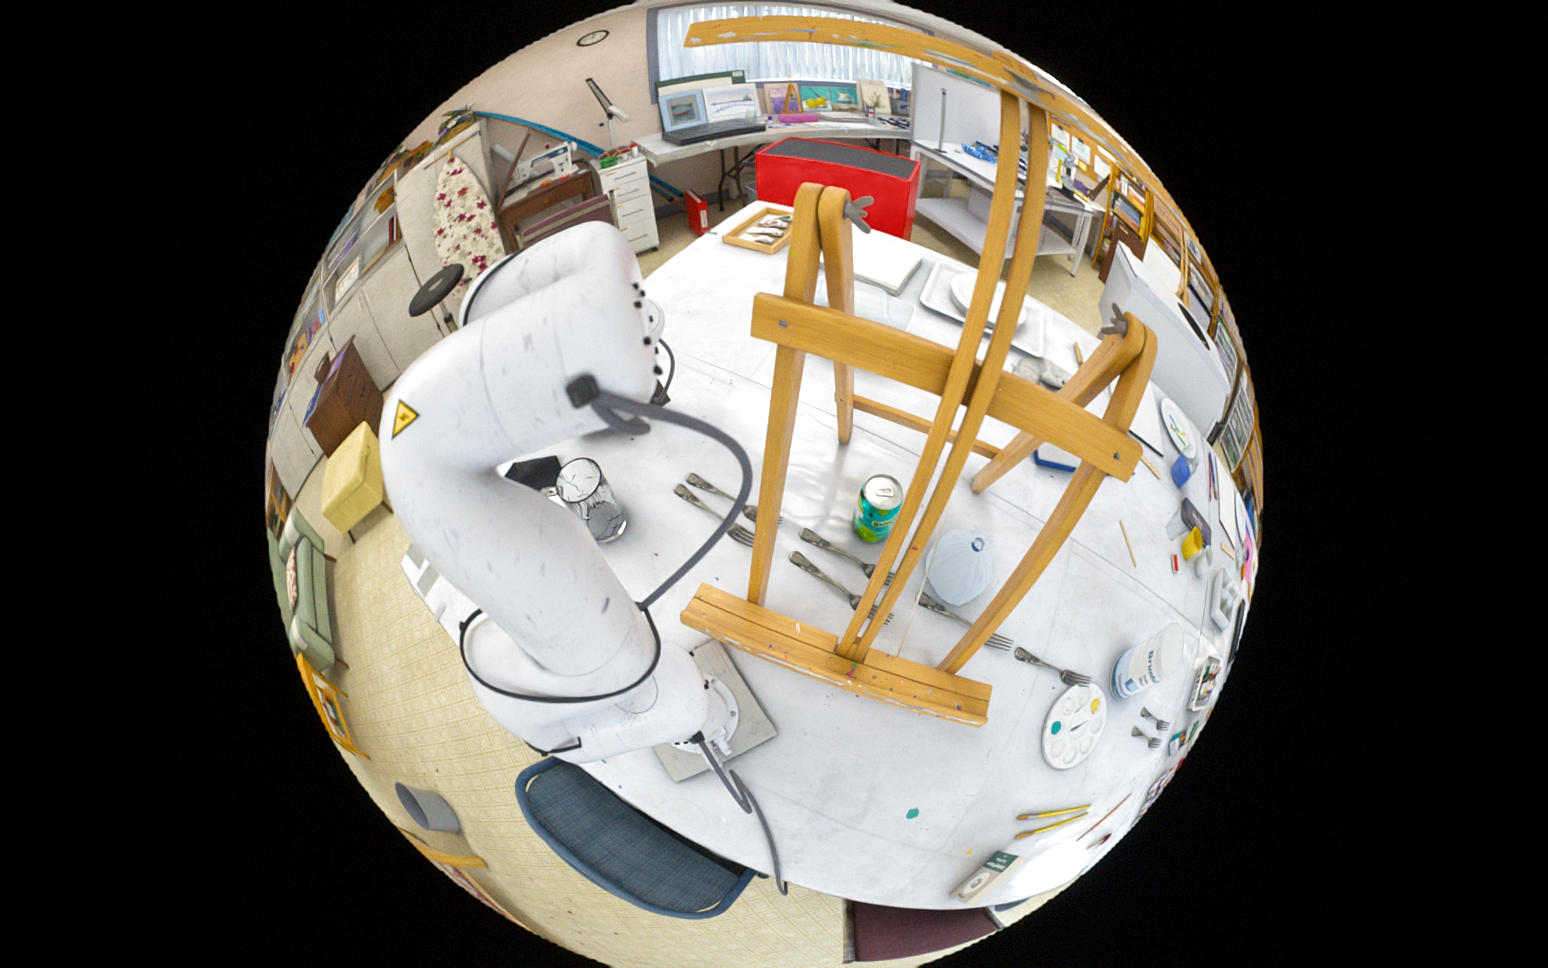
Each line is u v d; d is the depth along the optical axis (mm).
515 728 268
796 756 597
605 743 339
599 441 884
